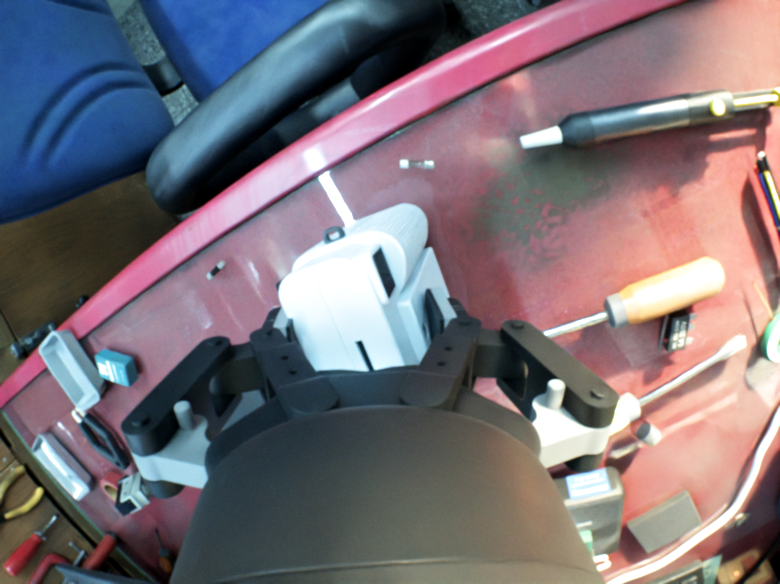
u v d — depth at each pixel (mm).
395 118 240
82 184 365
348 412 62
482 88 225
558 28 202
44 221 724
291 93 310
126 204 987
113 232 915
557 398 107
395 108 238
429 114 242
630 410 258
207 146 329
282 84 304
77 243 798
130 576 591
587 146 212
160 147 338
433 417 61
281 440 58
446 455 53
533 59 213
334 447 54
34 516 465
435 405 91
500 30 214
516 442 64
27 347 597
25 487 478
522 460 59
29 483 488
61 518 511
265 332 144
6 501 431
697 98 183
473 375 149
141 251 985
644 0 183
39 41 338
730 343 238
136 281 320
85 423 414
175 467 93
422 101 234
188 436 101
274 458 55
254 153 501
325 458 52
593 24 197
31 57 327
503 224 250
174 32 561
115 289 328
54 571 440
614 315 237
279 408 105
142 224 1021
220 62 566
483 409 102
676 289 219
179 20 551
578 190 234
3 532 397
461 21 874
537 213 244
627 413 259
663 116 190
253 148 502
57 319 687
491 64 218
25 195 300
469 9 860
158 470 94
